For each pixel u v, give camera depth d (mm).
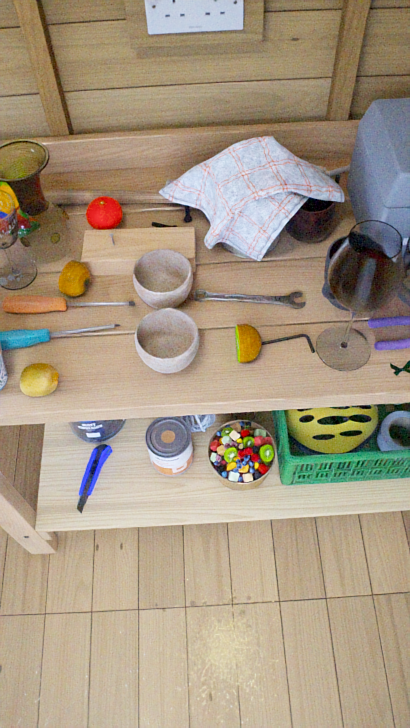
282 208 877
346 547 1574
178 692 1400
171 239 955
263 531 1603
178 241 953
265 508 1413
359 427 1401
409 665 1418
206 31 906
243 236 925
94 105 1044
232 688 1404
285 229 1010
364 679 1405
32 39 900
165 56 973
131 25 891
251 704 1384
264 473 1381
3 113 1046
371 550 1568
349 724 1356
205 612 1498
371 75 1020
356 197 995
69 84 1006
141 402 843
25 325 918
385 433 1441
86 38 938
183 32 905
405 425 1488
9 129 1075
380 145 872
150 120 1077
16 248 1003
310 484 1441
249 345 831
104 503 1429
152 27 887
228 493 1435
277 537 1594
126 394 850
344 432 1498
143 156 1077
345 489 1432
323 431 1393
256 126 1047
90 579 1546
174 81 1013
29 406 844
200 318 917
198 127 1051
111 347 893
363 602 1499
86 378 865
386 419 1461
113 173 1095
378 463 1356
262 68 1000
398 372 854
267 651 1445
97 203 983
